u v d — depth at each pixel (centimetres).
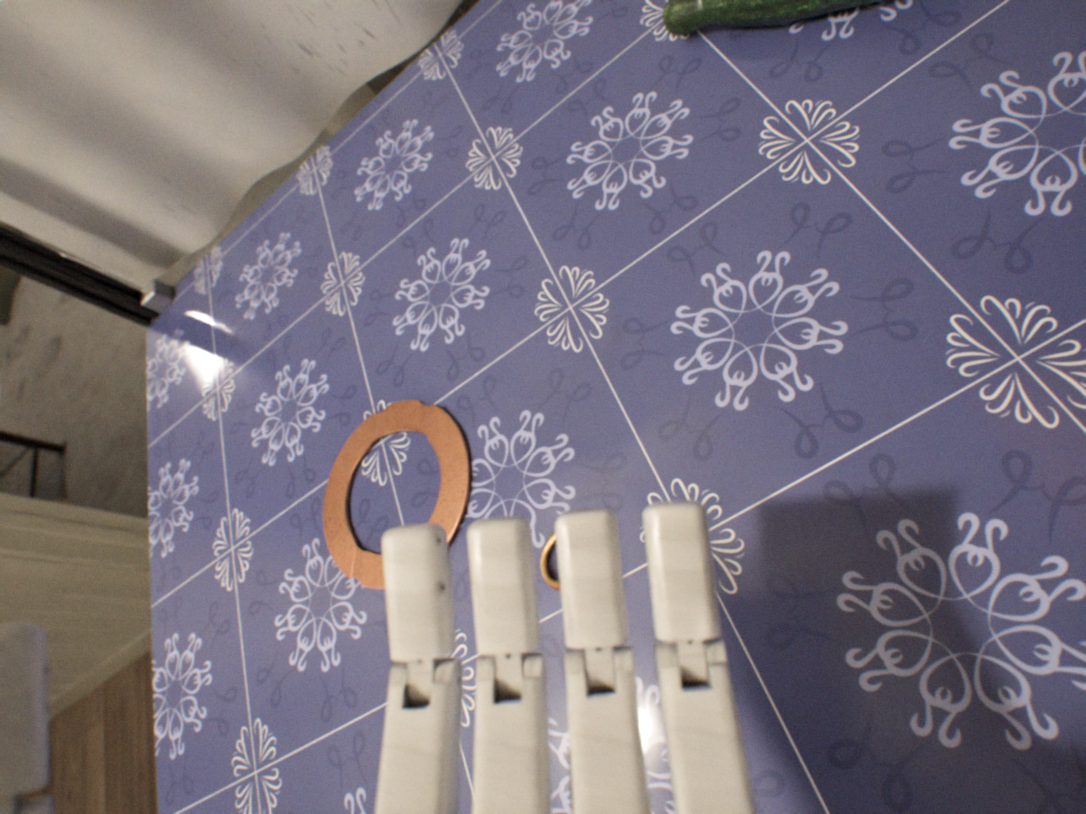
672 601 13.3
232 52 42.6
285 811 29.9
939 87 24.9
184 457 44.2
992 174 22.8
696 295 27.5
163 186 48.0
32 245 45.8
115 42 39.4
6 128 40.7
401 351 36.1
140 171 46.5
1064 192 21.4
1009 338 20.9
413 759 12.7
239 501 39.3
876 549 21.0
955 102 24.4
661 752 22.3
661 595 13.4
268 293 45.4
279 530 36.5
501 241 34.8
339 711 30.1
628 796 11.8
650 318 28.3
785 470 23.3
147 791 147.7
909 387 22.0
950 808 17.8
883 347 22.9
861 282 24.0
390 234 40.1
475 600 13.8
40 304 292.0
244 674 34.2
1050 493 19.0
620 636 13.4
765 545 22.8
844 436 22.6
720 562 23.4
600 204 32.0
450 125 40.7
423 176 40.4
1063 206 21.3
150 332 53.1
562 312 31.0
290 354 41.5
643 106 32.7
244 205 216.4
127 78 42.2
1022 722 17.6
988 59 24.2
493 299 33.7
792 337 24.7
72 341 257.1
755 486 23.6
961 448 20.6
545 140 35.6
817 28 28.7
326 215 44.7
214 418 43.8
